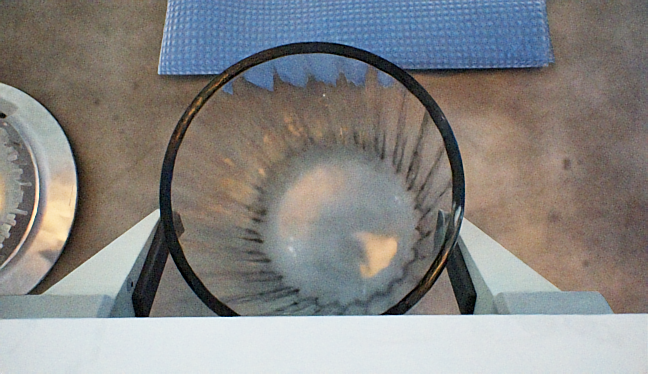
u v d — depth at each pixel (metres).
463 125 0.224
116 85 0.238
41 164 0.221
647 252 0.211
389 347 0.076
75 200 0.224
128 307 0.111
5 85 0.233
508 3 0.213
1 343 0.075
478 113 0.224
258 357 0.074
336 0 0.225
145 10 0.242
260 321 0.079
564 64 0.223
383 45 0.215
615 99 0.220
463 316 0.081
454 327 0.079
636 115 0.218
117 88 0.238
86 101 0.239
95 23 0.243
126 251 0.118
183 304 0.224
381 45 0.215
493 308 0.102
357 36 0.217
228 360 0.073
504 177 0.220
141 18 0.241
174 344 0.075
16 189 0.210
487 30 0.211
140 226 0.129
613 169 0.216
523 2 0.212
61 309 0.096
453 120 0.224
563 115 0.221
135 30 0.241
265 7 0.228
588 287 0.212
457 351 0.076
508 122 0.222
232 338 0.076
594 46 0.223
